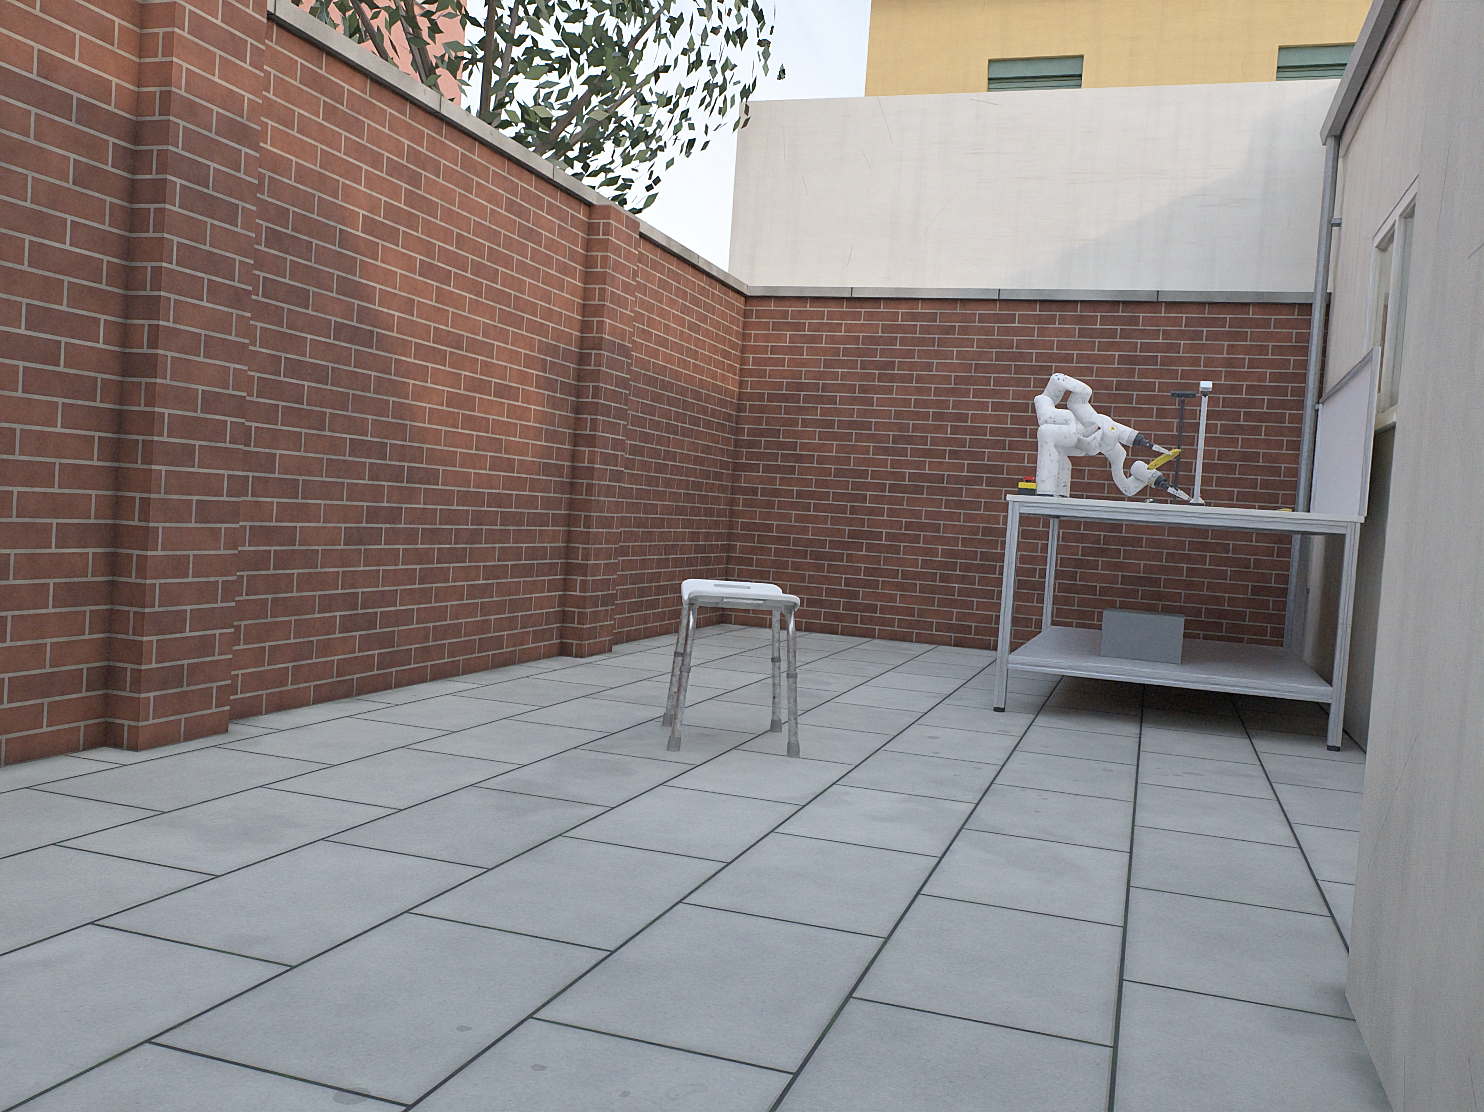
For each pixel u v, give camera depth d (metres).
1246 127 7.282
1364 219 5.931
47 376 3.086
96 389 3.230
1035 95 7.651
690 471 7.350
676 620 7.323
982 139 7.754
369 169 4.238
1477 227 1.630
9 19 2.911
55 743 3.194
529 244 5.320
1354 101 6.403
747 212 8.236
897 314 7.735
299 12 3.803
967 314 7.601
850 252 8.025
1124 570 7.339
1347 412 5.378
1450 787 1.532
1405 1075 1.643
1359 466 4.876
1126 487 5.849
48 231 3.056
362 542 4.364
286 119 3.829
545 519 5.656
